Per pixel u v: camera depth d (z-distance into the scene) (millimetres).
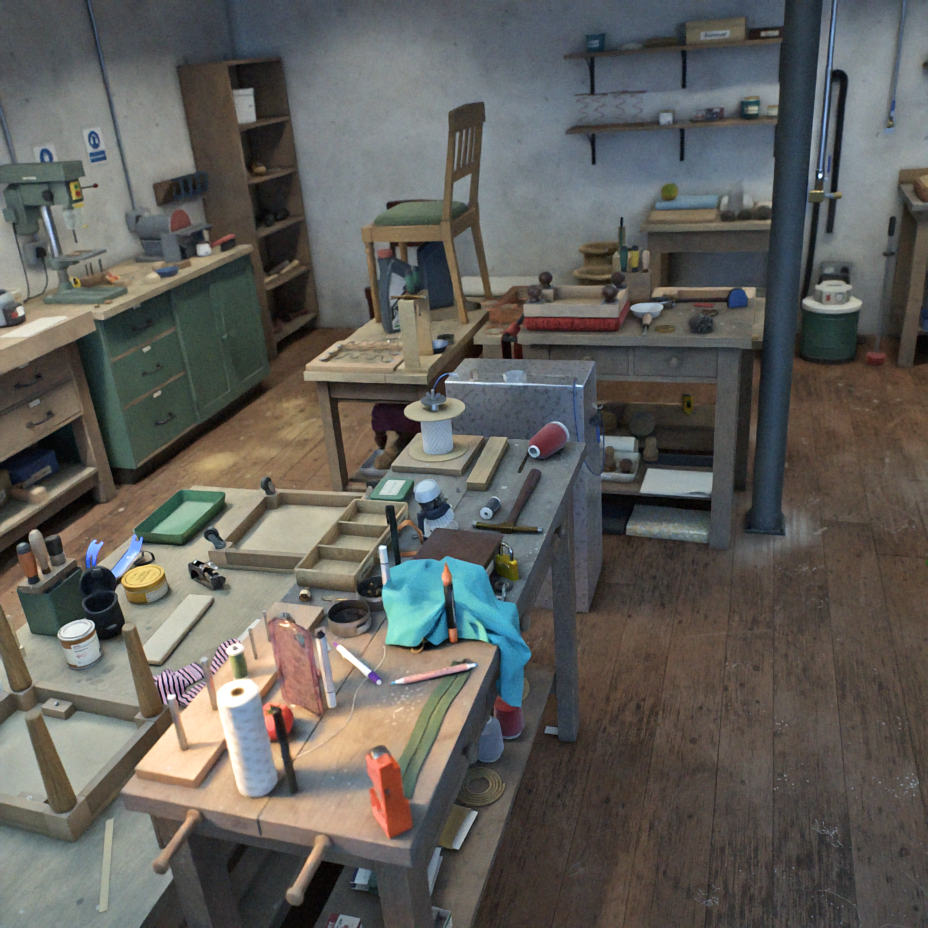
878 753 2450
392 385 3626
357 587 1708
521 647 1603
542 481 2107
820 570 3267
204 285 4764
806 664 2806
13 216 4088
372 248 4077
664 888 2123
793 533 3511
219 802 1279
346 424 4896
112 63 4854
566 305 3219
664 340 3133
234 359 5082
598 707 2705
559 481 2100
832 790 2348
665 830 2274
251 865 2030
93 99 4733
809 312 5101
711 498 3431
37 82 4365
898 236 5260
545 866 2206
